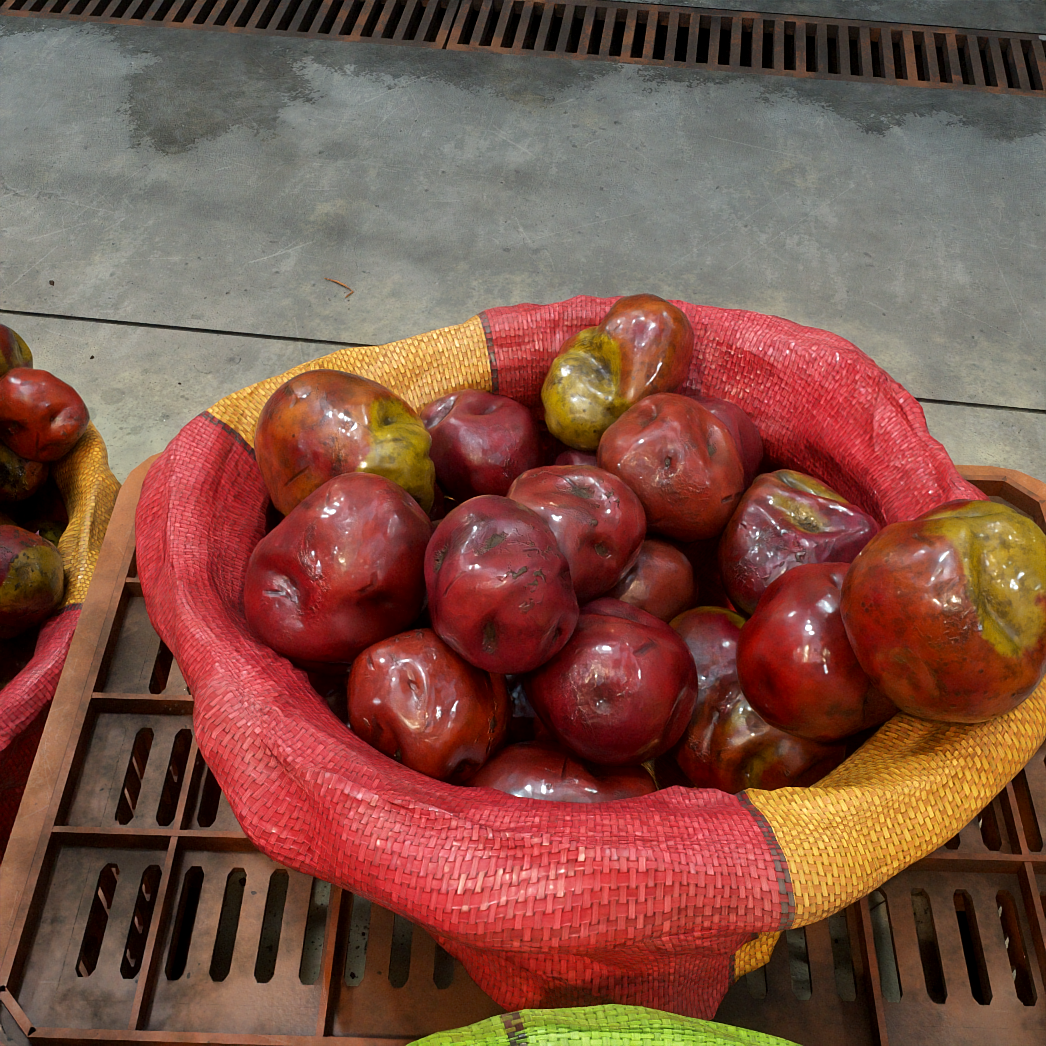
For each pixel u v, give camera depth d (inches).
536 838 16.74
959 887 23.38
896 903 23.16
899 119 62.84
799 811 17.90
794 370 25.74
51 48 66.19
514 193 58.38
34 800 24.19
